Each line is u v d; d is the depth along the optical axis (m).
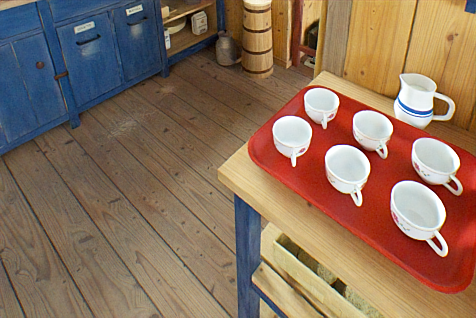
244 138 1.739
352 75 0.940
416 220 0.565
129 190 1.457
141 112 1.916
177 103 1.991
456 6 0.710
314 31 2.352
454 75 0.756
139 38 1.979
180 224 1.321
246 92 2.092
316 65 1.046
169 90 2.105
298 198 0.611
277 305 0.744
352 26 0.892
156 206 1.390
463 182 0.642
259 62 2.184
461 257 0.513
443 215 0.523
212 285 1.130
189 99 2.025
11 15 1.427
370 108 0.800
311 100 0.819
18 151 1.650
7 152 1.644
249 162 0.685
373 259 0.517
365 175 0.618
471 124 0.765
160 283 1.134
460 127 0.787
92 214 1.356
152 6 1.995
